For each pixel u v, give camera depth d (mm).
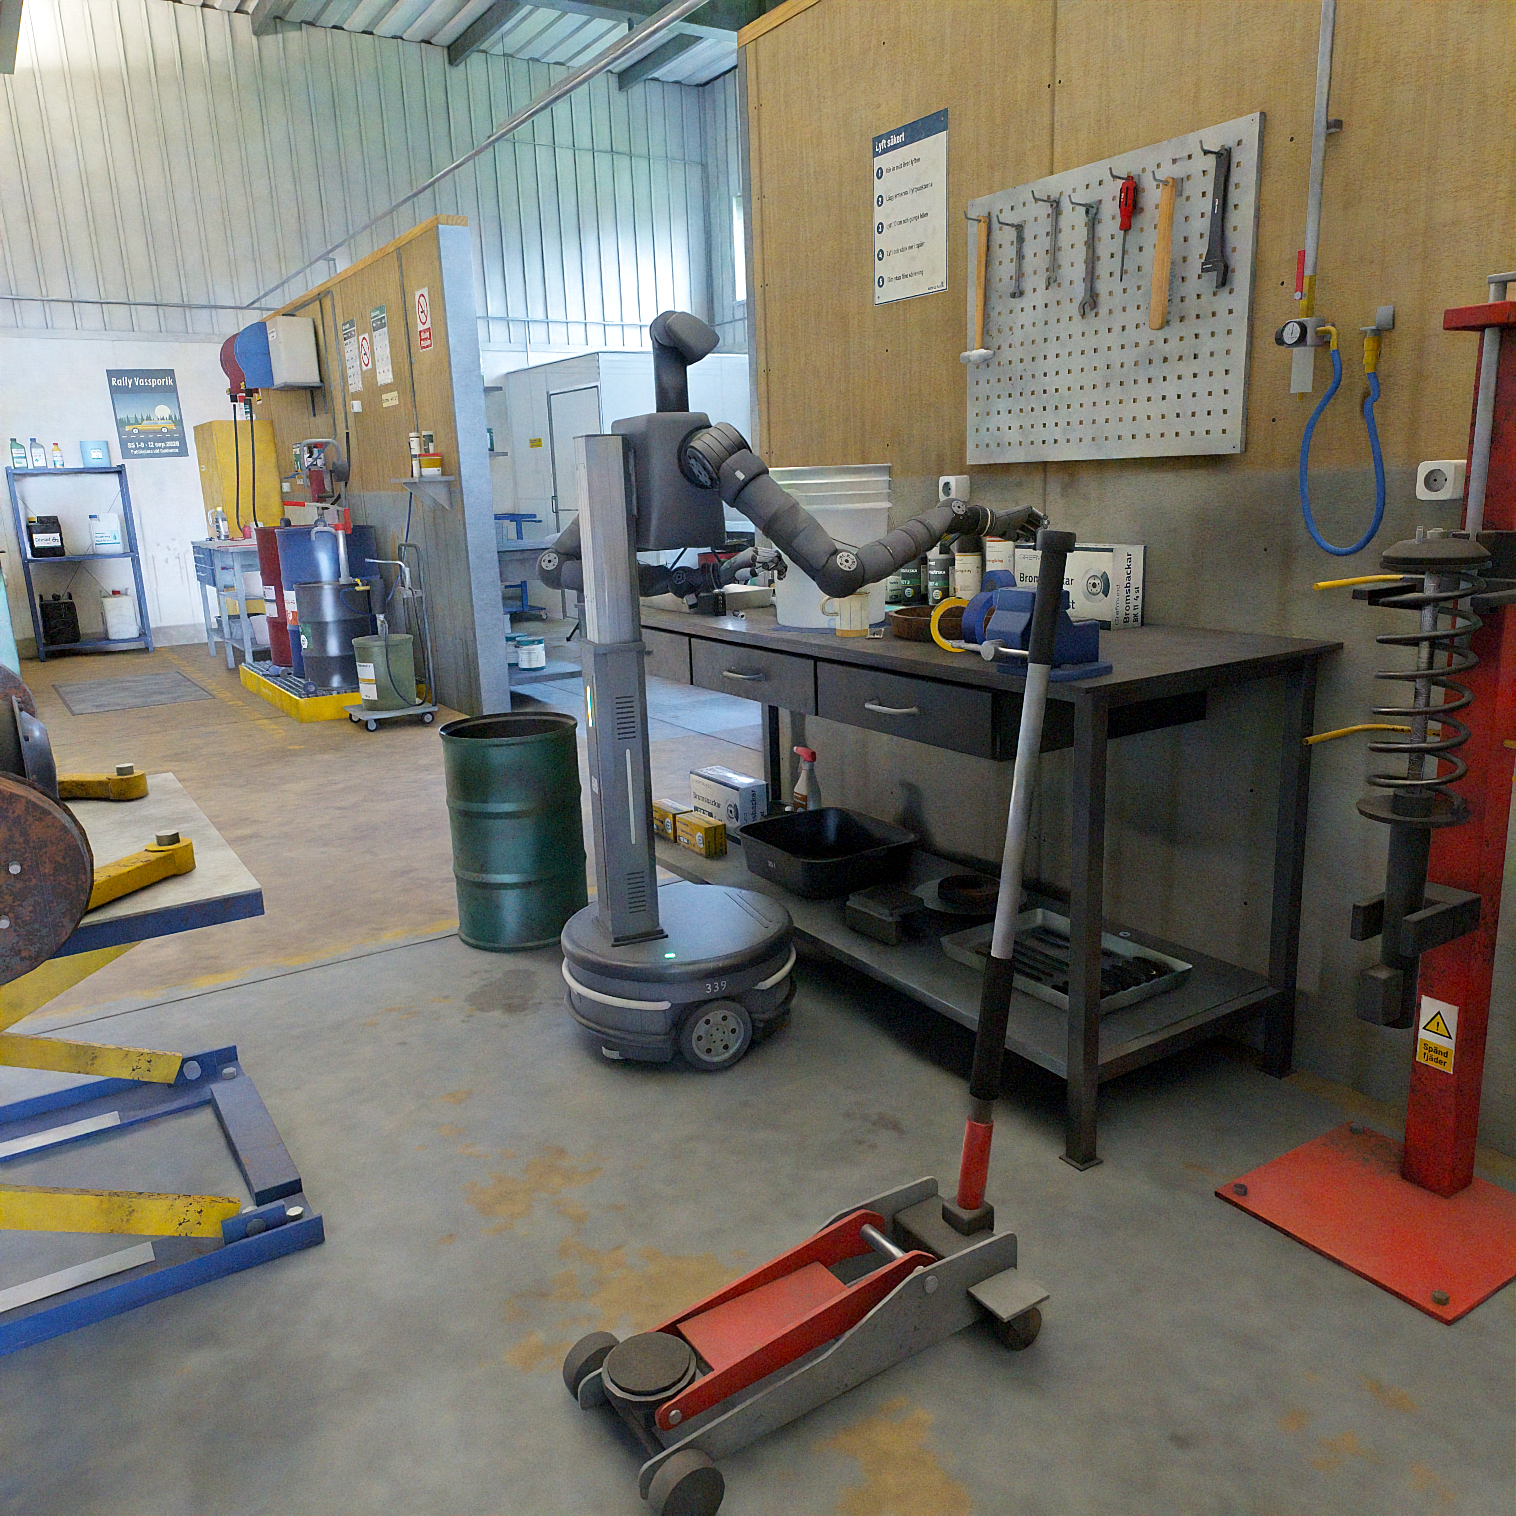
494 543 6420
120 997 3145
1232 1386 1695
